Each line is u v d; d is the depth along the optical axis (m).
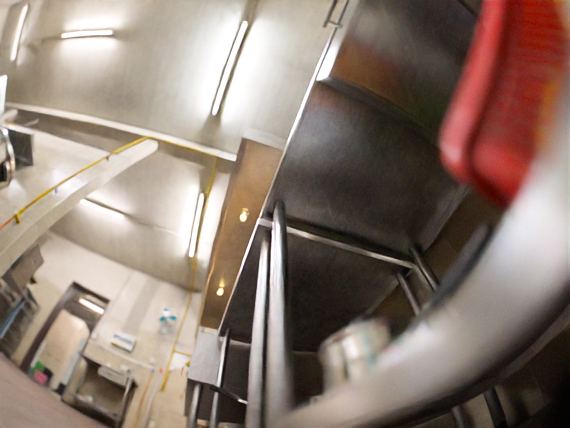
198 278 4.000
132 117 2.542
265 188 2.482
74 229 3.524
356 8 0.317
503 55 0.069
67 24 1.587
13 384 0.294
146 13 1.811
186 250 3.664
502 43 0.067
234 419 1.519
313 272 0.905
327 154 0.664
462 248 0.648
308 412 0.152
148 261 3.836
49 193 1.089
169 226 3.424
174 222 3.384
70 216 3.364
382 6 0.314
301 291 0.964
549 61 0.225
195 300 4.024
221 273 3.140
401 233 0.808
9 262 0.638
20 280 0.881
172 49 2.127
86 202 3.120
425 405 0.237
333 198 0.737
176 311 3.653
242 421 1.568
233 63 2.257
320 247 0.839
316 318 1.074
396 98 0.424
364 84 0.414
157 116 2.563
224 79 2.296
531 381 0.192
